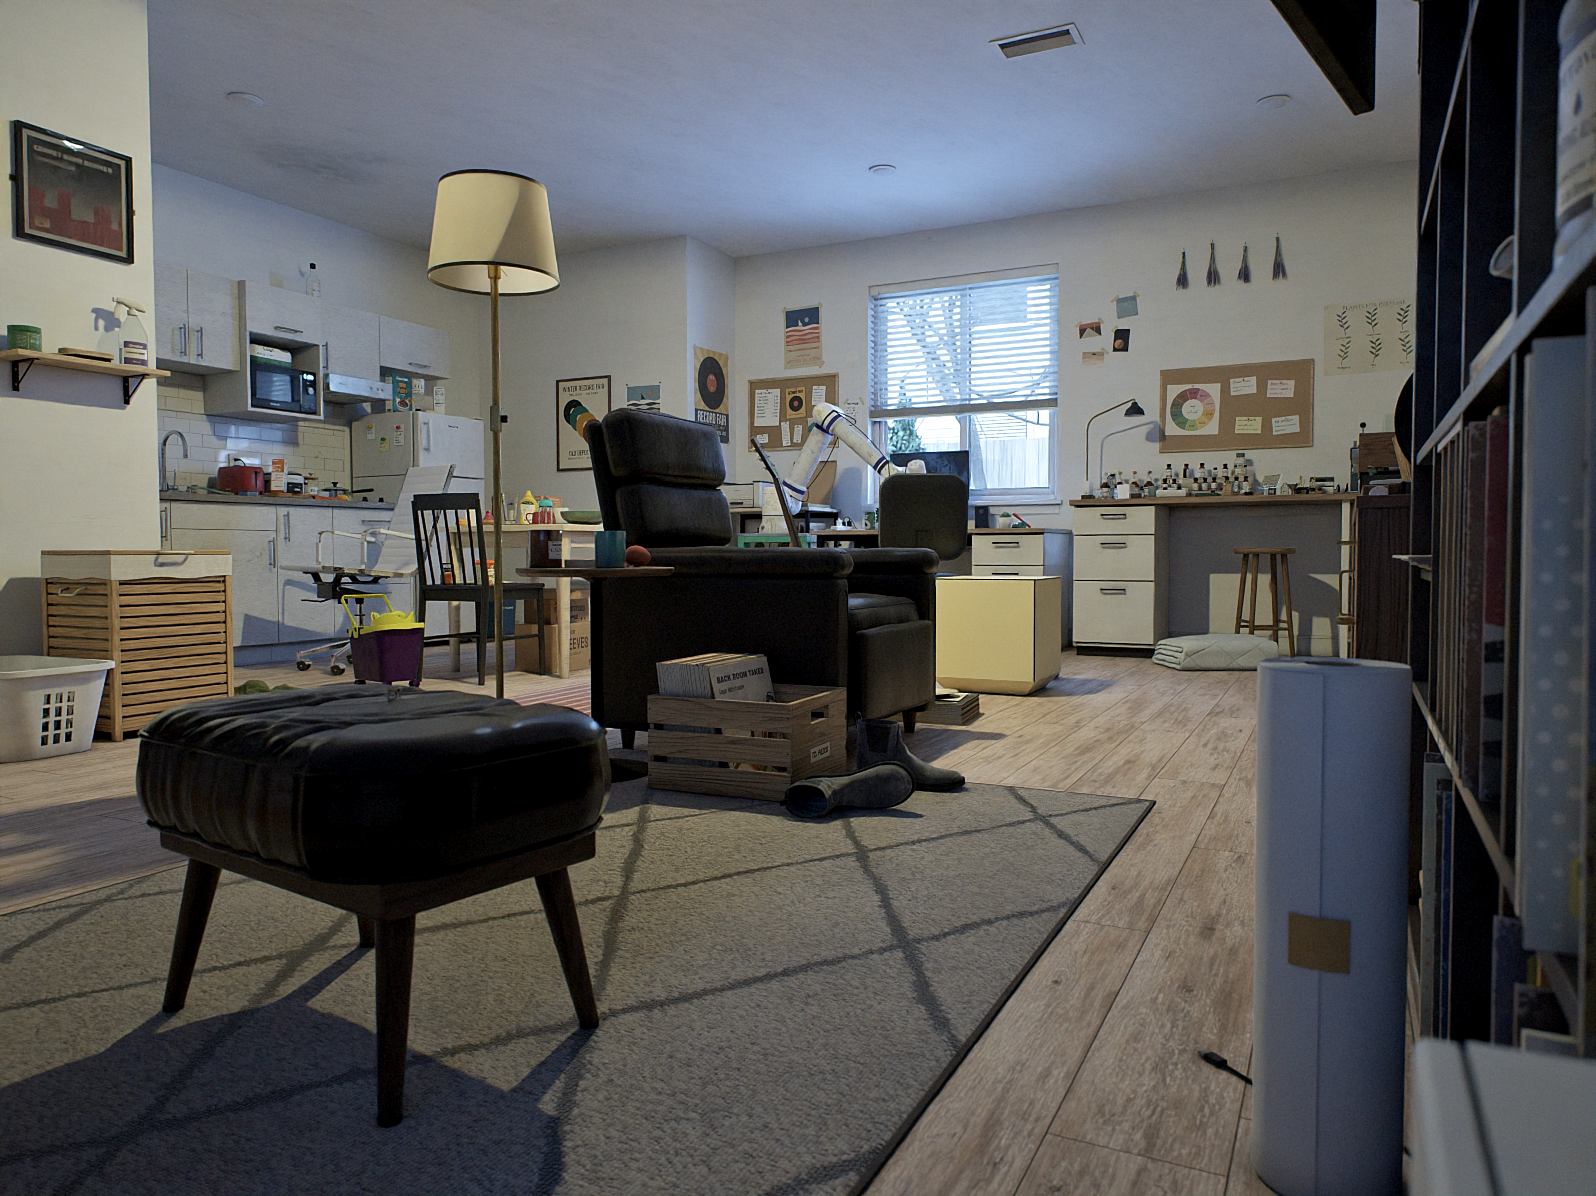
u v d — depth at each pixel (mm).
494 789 1178
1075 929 1739
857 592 3667
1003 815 2464
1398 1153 1003
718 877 2001
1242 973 1557
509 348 8006
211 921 1769
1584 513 547
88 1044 1327
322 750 1138
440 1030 1364
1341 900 980
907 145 5687
